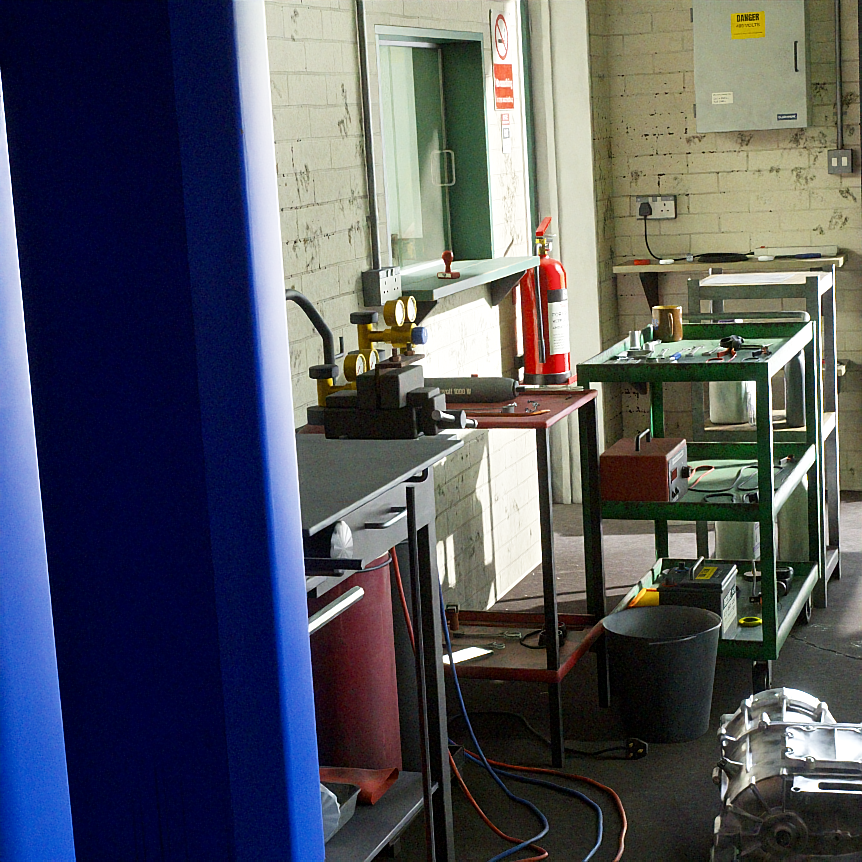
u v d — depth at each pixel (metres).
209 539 0.842
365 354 3.627
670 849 3.630
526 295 5.643
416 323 4.747
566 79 6.615
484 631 4.509
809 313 5.143
